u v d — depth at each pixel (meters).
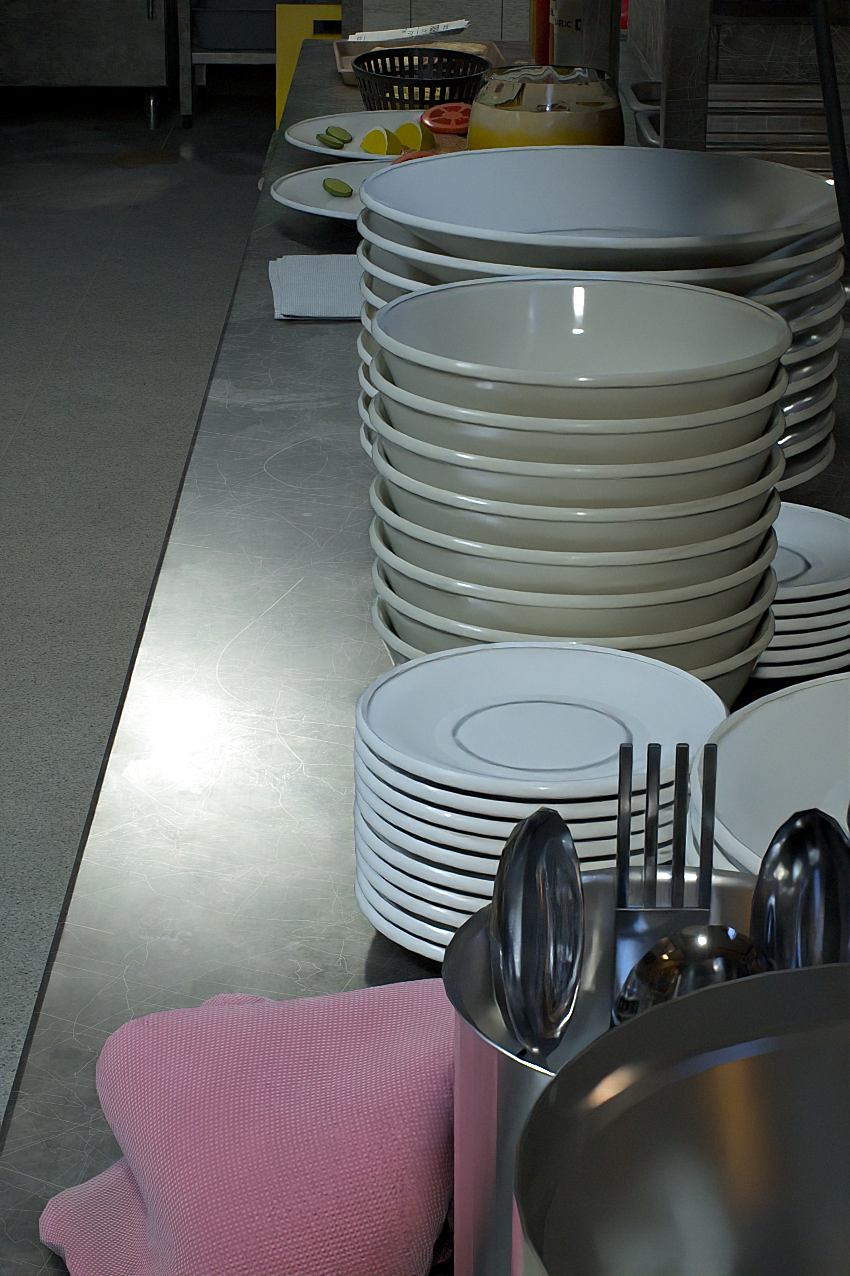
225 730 1.087
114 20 7.677
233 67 8.480
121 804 1.015
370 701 0.901
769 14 2.657
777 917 0.571
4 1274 0.714
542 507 0.937
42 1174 0.763
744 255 1.225
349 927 0.916
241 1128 0.686
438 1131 0.675
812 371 1.304
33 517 4.203
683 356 1.052
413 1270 0.669
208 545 1.320
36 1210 0.745
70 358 5.192
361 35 3.168
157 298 5.704
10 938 2.796
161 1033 0.727
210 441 1.501
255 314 1.804
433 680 0.927
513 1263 0.386
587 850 0.838
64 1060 0.826
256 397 1.594
